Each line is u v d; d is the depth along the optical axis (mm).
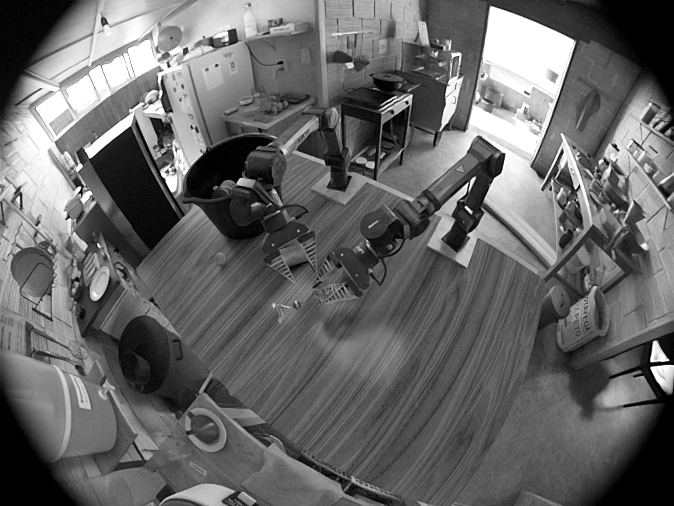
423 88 1947
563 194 1651
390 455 494
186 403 703
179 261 856
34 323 344
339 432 544
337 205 983
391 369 642
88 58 797
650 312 481
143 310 1051
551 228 1917
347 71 1519
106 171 790
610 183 1048
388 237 506
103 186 820
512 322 686
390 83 1528
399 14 1466
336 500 361
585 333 948
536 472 710
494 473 817
